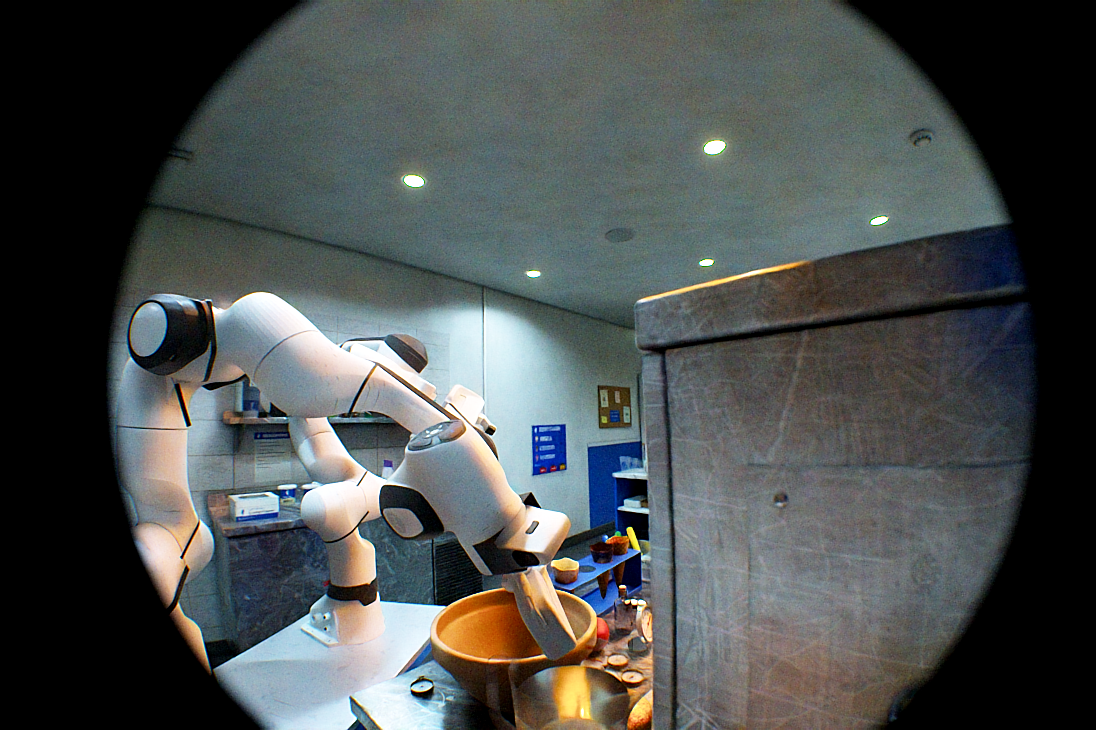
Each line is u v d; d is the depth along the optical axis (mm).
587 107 1563
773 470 224
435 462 429
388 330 2981
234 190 1906
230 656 1932
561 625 423
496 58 1300
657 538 272
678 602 258
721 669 236
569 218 2501
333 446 1015
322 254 2641
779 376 228
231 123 1418
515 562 447
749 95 1480
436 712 590
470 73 1359
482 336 3652
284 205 2125
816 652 200
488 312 3728
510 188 2145
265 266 2359
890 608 180
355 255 2822
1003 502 152
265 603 1701
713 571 245
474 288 3628
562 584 878
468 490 436
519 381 3951
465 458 439
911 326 186
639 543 1543
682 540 260
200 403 2044
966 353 170
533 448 4008
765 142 1770
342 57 1217
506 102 1518
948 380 175
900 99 1393
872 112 1504
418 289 3199
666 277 3623
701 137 1751
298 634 912
